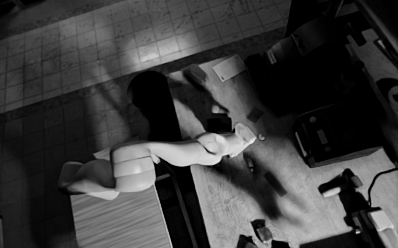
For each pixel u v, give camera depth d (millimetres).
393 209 998
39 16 3003
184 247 1868
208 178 1145
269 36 2428
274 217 1048
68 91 2539
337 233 996
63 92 2544
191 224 1919
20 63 2773
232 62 1346
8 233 2100
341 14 1590
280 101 1229
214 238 1052
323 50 1087
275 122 1194
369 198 1019
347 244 978
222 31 2530
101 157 1237
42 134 2401
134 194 1147
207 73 1345
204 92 1307
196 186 1140
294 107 1207
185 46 2530
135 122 2302
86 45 2727
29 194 2198
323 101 1198
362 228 941
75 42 2767
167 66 2474
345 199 1035
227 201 1098
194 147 742
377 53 1333
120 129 2299
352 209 1018
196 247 1730
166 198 2016
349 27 932
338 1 1148
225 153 895
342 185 1034
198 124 1247
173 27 2641
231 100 1268
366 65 1318
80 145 2299
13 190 2234
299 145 1140
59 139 2354
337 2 1152
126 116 2338
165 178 1948
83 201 1170
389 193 1020
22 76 2701
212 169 1157
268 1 2583
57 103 2506
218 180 1135
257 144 1169
